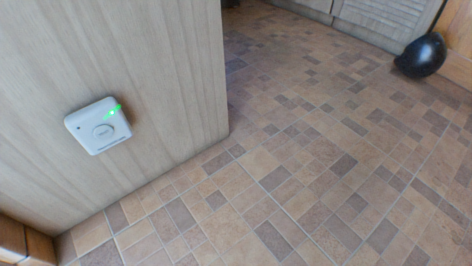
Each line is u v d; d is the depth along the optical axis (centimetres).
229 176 70.2
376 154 73.5
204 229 59.4
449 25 87.4
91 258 54.5
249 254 54.8
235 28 145.4
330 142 77.8
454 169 67.6
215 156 75.5
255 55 119.8
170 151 66.6
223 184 68.4
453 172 66.9
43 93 35.2
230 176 70.2
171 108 56.2
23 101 33.7
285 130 82.3
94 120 40.7
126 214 62.7
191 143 70.4
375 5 109.9
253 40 132.3
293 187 66.8
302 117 86.6
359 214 60.1
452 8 82.6
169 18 41.1
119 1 33.9
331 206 62.2
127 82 44.3
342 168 70.5
